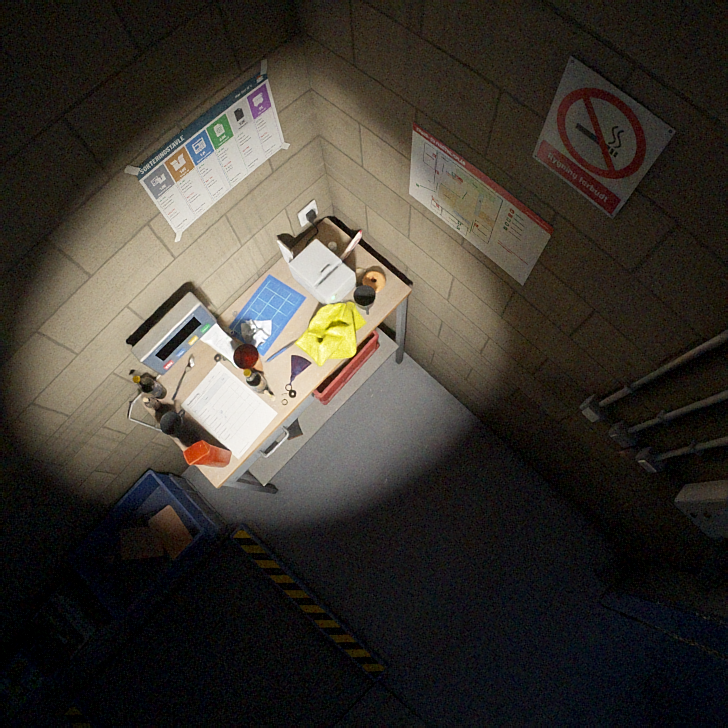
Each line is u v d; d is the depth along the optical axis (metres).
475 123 0.995
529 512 2.625
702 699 2.377
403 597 2.517
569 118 0.806
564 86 0.760
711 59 0.565
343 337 1.831
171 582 2.332
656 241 0.874
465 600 2.514
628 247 0.944
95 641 2.223
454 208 1.314
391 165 1.379
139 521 2.357
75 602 2.154
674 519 1.745
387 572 2.548
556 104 0.802
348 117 1.336
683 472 1.439
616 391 1.404
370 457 2.691
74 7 0.749
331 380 2.452
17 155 0.842
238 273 1.768
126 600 2.253
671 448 1.393
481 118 0.970
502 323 1.640
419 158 1.247
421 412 2.751
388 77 1.073
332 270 1.846
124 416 1.798
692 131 0.656
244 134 1.287
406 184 1.403
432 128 1.113
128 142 1.018
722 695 2.381
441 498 2.641
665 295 0.962
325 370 1.814
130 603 2.261
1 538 1.639
